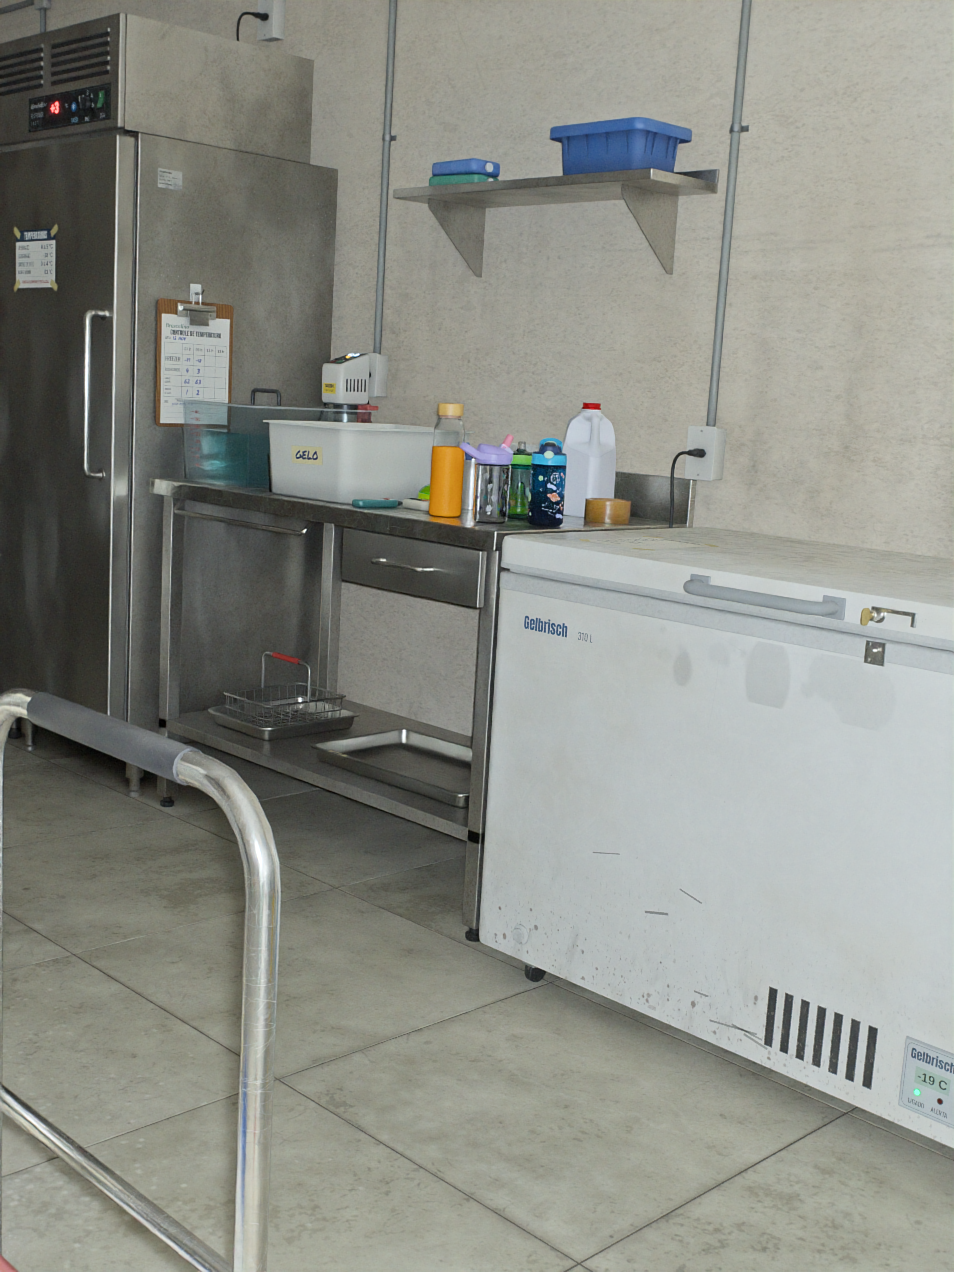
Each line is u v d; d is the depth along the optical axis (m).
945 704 2.098
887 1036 2.208
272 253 3.910
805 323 3.064
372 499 3.227
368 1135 2.239
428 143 3.824
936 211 2.838
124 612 3.773
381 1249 1.947
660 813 2.487
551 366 3.579
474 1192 2.098
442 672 3.944
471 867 3.022
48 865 3.357
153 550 3.801
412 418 3.950
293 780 4.184
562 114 3.492
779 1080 2.502
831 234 3.005
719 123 3.178
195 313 3.752
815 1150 2.274
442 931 3.094
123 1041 2.503
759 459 3.172
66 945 2.901
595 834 2.596
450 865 3.524
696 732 2.419
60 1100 2.290
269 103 3.828
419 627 3.996
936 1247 2.028
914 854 2.152
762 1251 1.994
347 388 3.695
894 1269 1.970
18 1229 1.943
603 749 2.567
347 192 4.068
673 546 2.679
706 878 2.428
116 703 3.800
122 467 3.700
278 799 3.988
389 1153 2.190
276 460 3.407
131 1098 2.309
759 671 2.321
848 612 2.195
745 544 2.803
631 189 3.151
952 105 2.798
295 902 3.214
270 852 1.014
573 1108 2.362
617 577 2.510
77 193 3.693
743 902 2.378
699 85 3.207
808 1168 2.219
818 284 3.035
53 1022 2.559
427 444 3.398
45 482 3.923
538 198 3.440
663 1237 2.013
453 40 3.730
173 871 3.366
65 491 3.852
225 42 3.707
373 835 3.721
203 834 3.649
